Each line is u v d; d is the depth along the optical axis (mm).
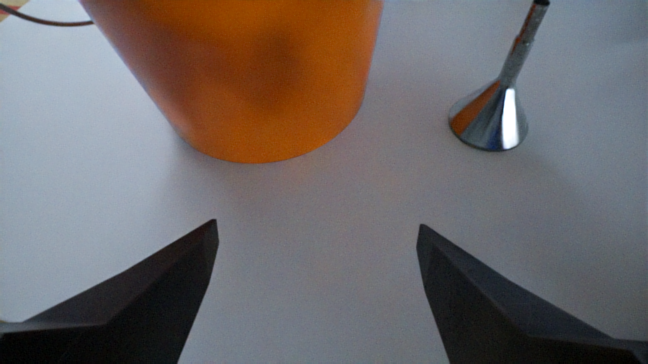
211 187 288
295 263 246
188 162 304
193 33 183
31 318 71
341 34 214
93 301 77
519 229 251
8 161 318
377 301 228
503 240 247
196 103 233
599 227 248
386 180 282
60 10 467
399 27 399
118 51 226
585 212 255
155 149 315
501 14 402
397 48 378
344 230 259
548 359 64
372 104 331
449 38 382
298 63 212
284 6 178
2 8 205
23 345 53
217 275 245
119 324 75
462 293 93
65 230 273
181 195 285
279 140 268
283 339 219
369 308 226
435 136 305
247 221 268
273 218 268
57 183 300
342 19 205
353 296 231
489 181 275
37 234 272
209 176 294
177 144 317
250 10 174
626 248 238
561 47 363
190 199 282
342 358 211
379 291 232
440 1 425
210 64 201
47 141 329
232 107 232
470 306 90
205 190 286
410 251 246
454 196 270
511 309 78
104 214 279
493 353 81
